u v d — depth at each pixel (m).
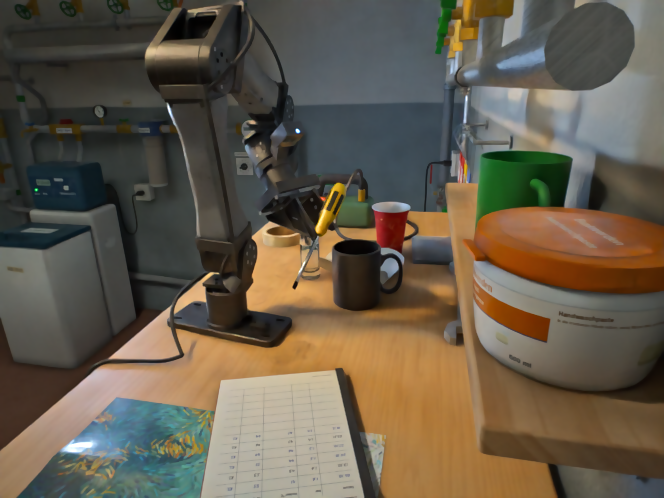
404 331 0.667
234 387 0.532
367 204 1.126
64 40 2.201
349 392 0.536
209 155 0.571
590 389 0.226
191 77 0.520
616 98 0.351
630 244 0.225
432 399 0.522
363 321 0.697
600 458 0.200
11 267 1.944
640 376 0.226
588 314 0.208
